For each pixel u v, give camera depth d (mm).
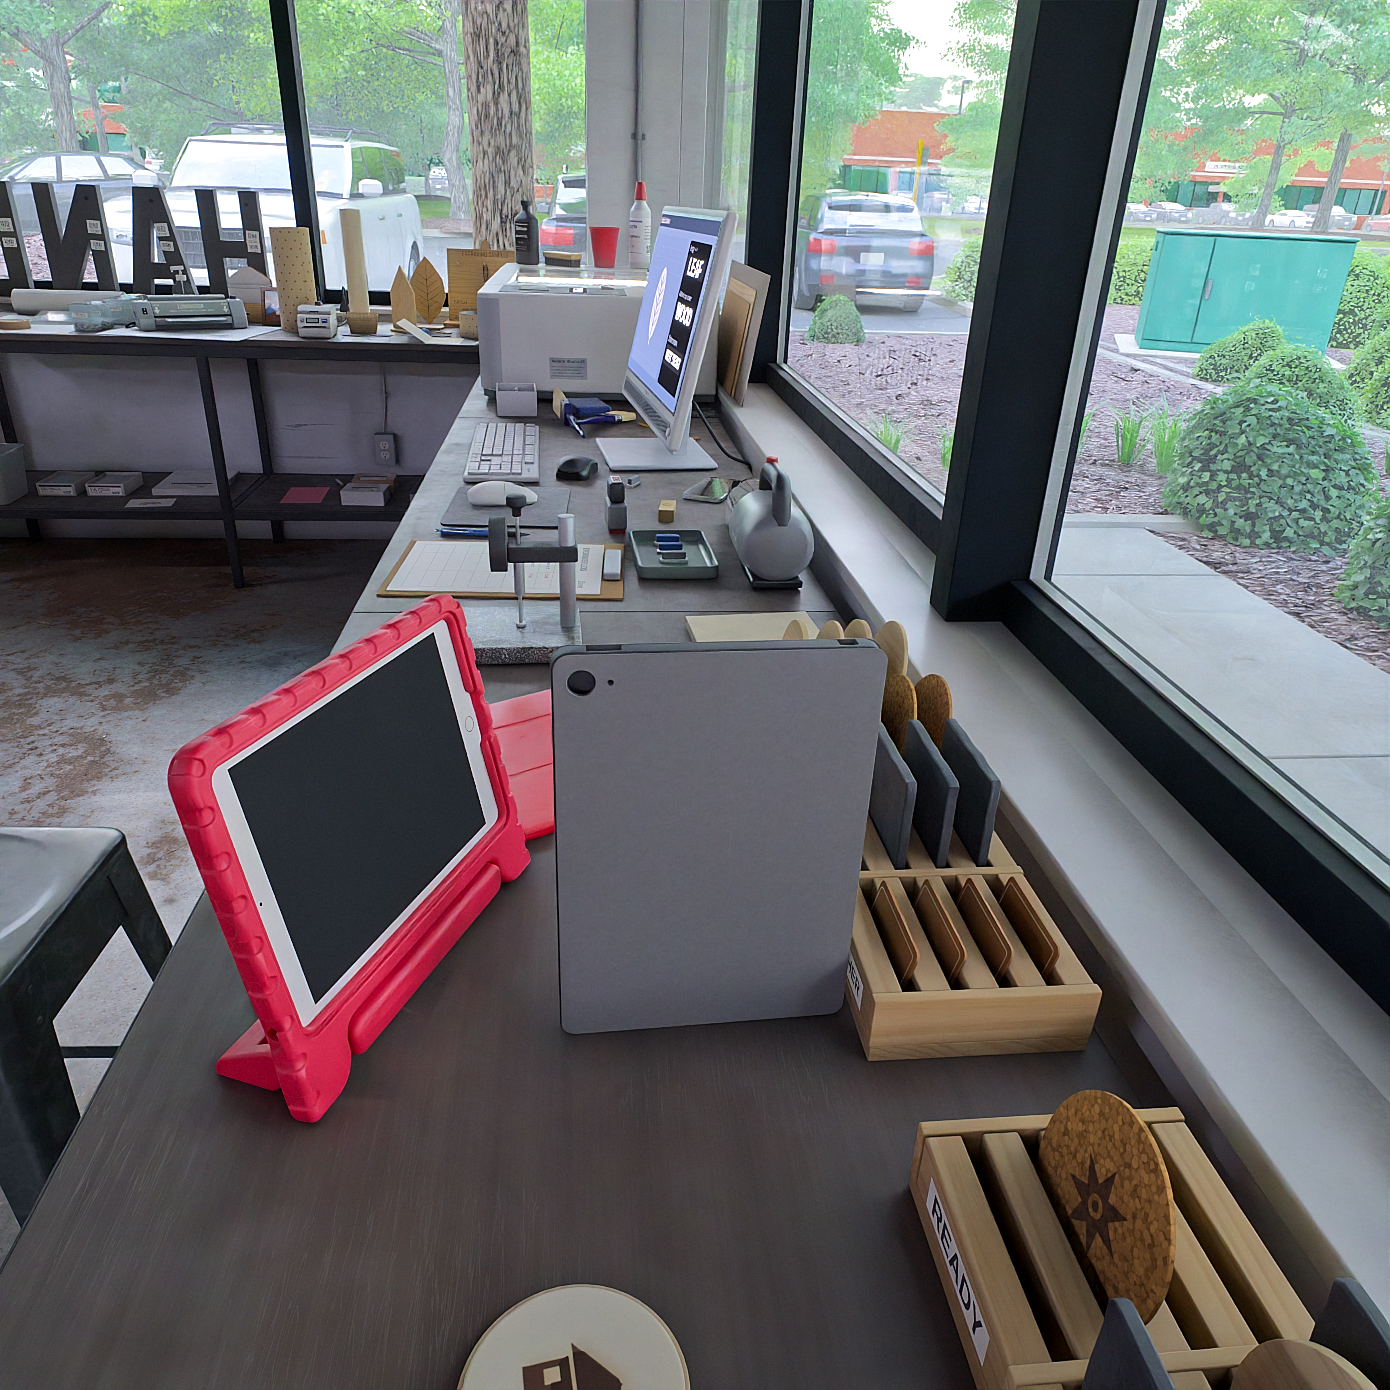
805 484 1702
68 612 3413
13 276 3711
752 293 2342
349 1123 566
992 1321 433
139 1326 462
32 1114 1039
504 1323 463
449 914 681
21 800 2387
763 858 593
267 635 3305
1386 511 3966
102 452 3977
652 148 3528
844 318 10437
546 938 713
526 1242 506
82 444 3957
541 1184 536
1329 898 656
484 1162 547
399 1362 452
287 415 3988
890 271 13658
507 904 745
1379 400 7433
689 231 1831
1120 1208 451
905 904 688
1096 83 937
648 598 1321
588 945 602
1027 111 941
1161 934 671
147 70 26273
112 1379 441
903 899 693
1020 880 717
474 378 3999
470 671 715
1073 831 779
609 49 3388
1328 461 4743
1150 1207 433
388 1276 488
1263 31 28535
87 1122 560
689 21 3377
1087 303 1019
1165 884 721
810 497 1629
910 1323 477
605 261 3289
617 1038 631
